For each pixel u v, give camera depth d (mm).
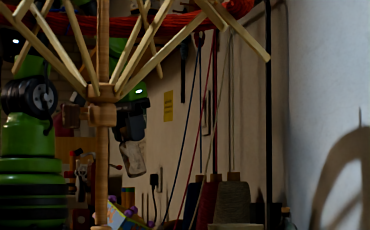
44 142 1408
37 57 1428
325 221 1397
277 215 1482
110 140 4072
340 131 1344
